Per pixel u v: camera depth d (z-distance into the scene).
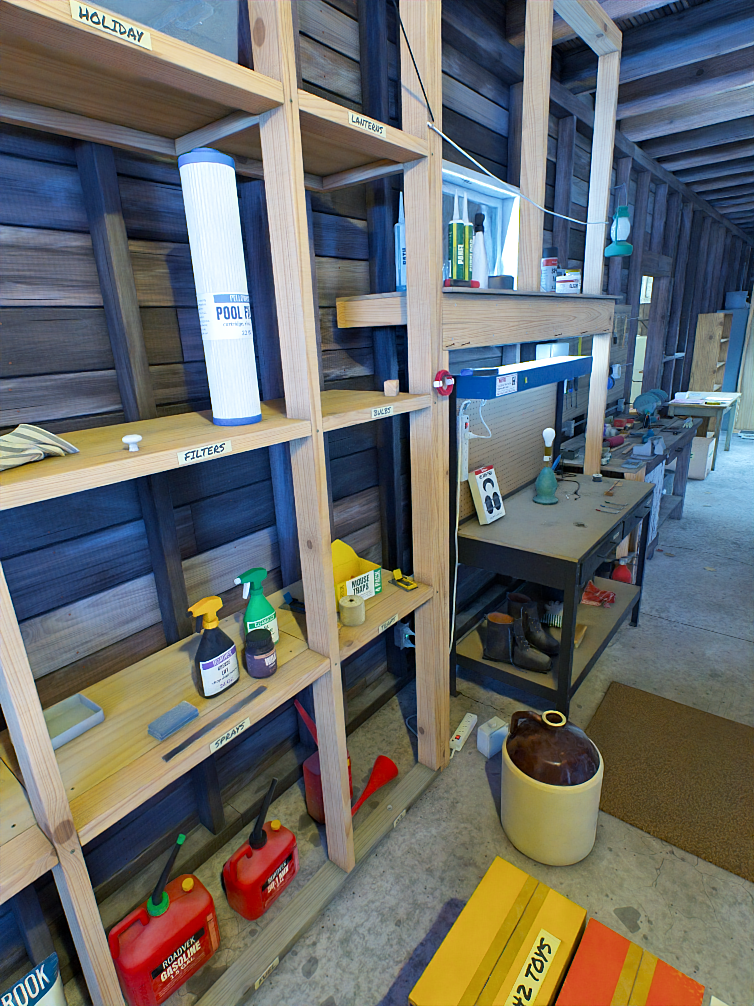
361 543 2.464
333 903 1.744
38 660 1.450
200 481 1.750
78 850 1.034
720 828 1.928
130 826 1.754
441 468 1.852
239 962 1.558
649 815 1.991
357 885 1.797
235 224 1.201
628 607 2.968
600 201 2.677
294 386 1.337
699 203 6.181
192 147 1.338
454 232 1.791
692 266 6.590
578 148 3.613
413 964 1.566
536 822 1.791
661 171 4.830
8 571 1.359
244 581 1.509
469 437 2.313
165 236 1.532
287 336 1.306
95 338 1.431
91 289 1.405
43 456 1.005
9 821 1.060
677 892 1.728
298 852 1.921
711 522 4.777
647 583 3.739
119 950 1.453
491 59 2.526
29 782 0.992
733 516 4.893
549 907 1.126
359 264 2.163
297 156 1.172
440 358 1.739
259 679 1.462
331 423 1.392
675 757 2.246
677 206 5.479
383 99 1.984
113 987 1.146
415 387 1.759
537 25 1.954
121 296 1.372
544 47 1.959
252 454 1.898
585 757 1.774
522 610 2.630
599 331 2.880
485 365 3.101
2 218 1.233
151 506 1.560
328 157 1.574
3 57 0.947
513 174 2.917
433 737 2.148
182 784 1.902
